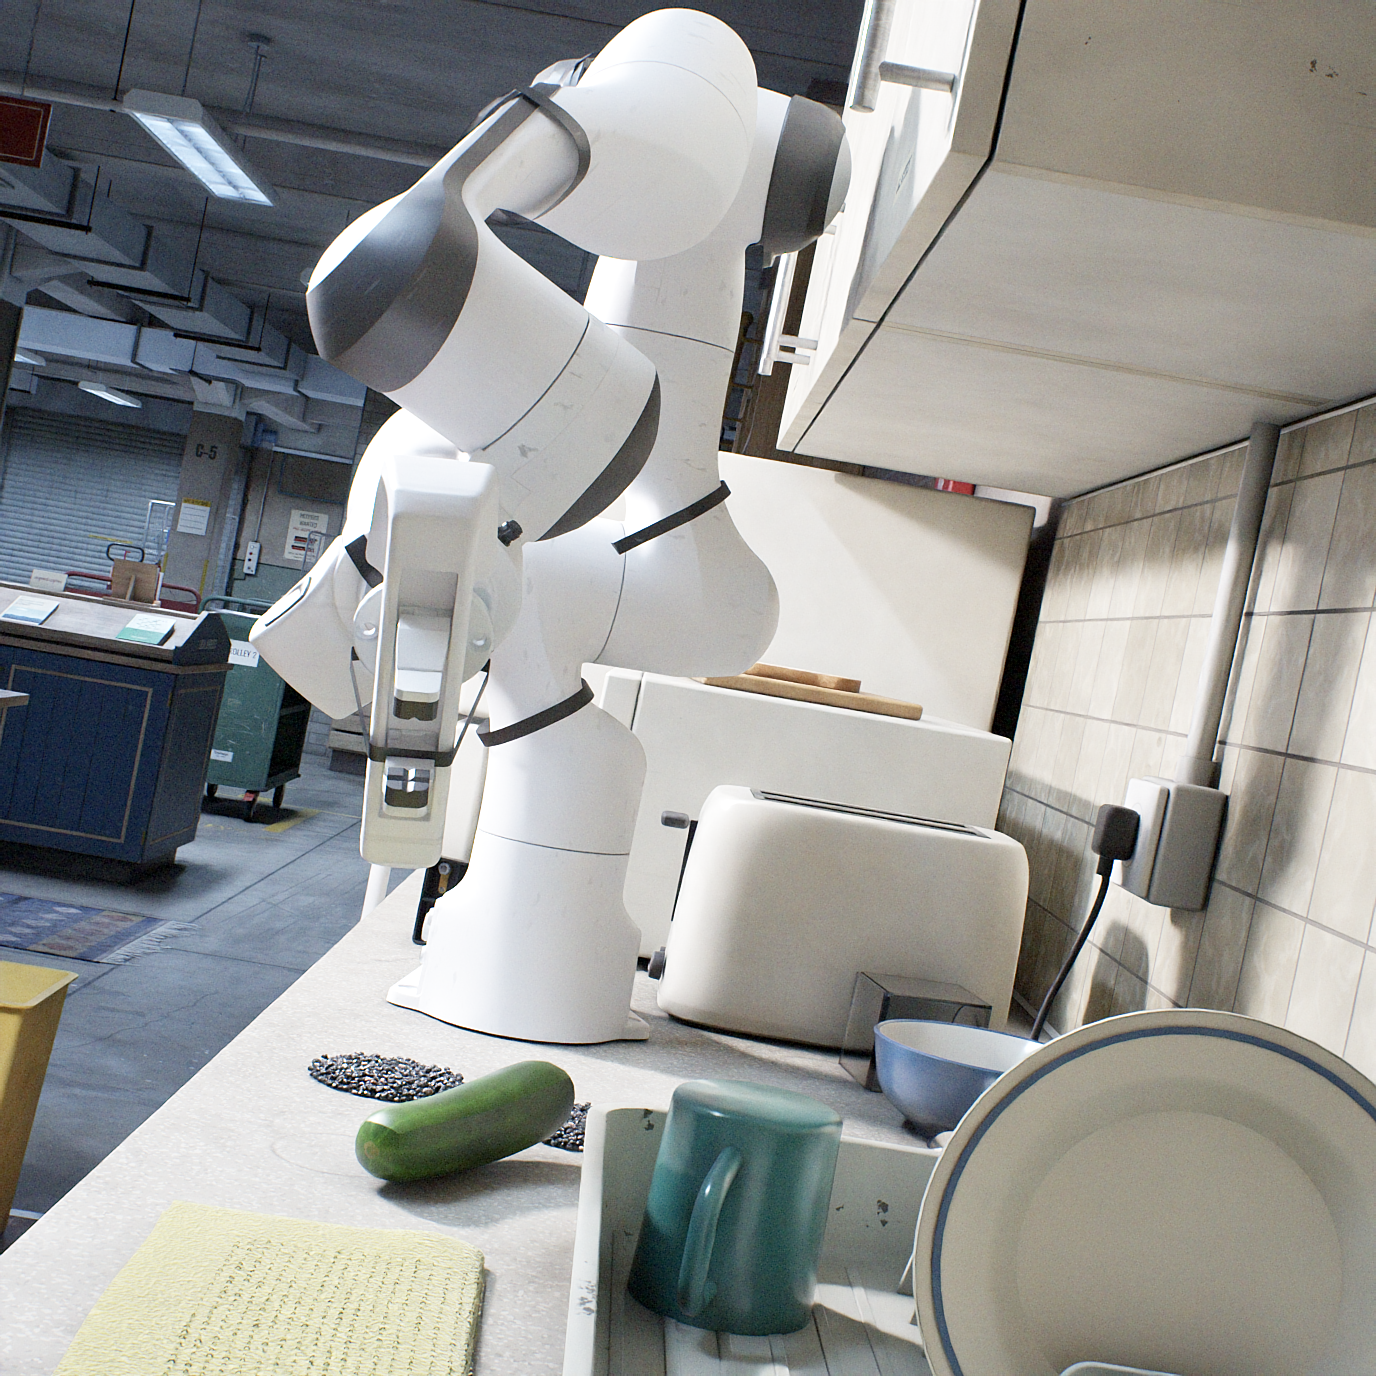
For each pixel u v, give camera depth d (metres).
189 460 18.267
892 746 1.709
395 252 0.898
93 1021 4.734
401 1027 1.329
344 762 11.945
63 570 22.448
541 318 0.929
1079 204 0.899
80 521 22.428
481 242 0.924
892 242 1.067
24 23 7.843
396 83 7.781
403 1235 0.864
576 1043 1.374
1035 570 2.339
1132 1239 0.704
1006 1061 1.347
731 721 1.706
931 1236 0.687
